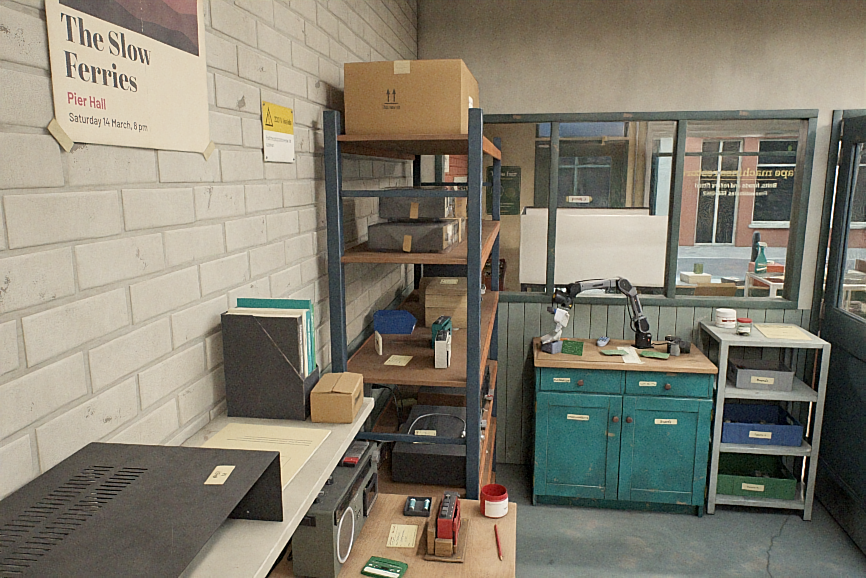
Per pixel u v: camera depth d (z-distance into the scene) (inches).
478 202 71.15
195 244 47.37
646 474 131.38
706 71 134.16
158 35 41.56
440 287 101.84
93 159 35.89
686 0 132.20
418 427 89.03
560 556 118.89
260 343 49.06
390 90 74.15
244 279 55.90
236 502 29.21
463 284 104.50
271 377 49.46
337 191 73.24
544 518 131.95
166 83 42.64
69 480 31.45
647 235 204.00
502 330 150.91
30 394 31.59
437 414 93.72
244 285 56.06
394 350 89.12
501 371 152.80
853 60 129.87
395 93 74.10
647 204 291.41
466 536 66.43
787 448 129.59
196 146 46.84
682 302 143.40
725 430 131.79
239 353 49.47
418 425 89.74
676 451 129.57
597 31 135.74
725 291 149.43
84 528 27.12
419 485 81.90
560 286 212.63
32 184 31.40
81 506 28.91
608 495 133.16
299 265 69.61
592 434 131.44
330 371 81.99
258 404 50.06
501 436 155.85
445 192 72.05
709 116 135.41
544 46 137.81
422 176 146.79
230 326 49.16
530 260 211.73
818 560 117.40
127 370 39.36
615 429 130.30
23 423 31.17
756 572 113.94
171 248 44.14
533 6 136.63
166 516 28.04
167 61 42.73
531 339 150.27
